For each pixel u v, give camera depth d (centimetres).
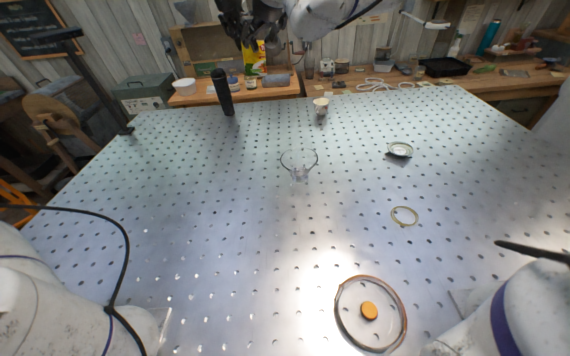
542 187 66.2
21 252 35.2
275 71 163.5
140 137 106.0
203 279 53.2
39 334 25.8
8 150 212.1
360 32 171.2
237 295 50.0
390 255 54.2
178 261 57.2
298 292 49.5
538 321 15.0
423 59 168.2
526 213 60.1
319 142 92.0
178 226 65.4
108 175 86.0
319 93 150.4
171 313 48.3
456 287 47.9
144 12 153.7
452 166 75.6
